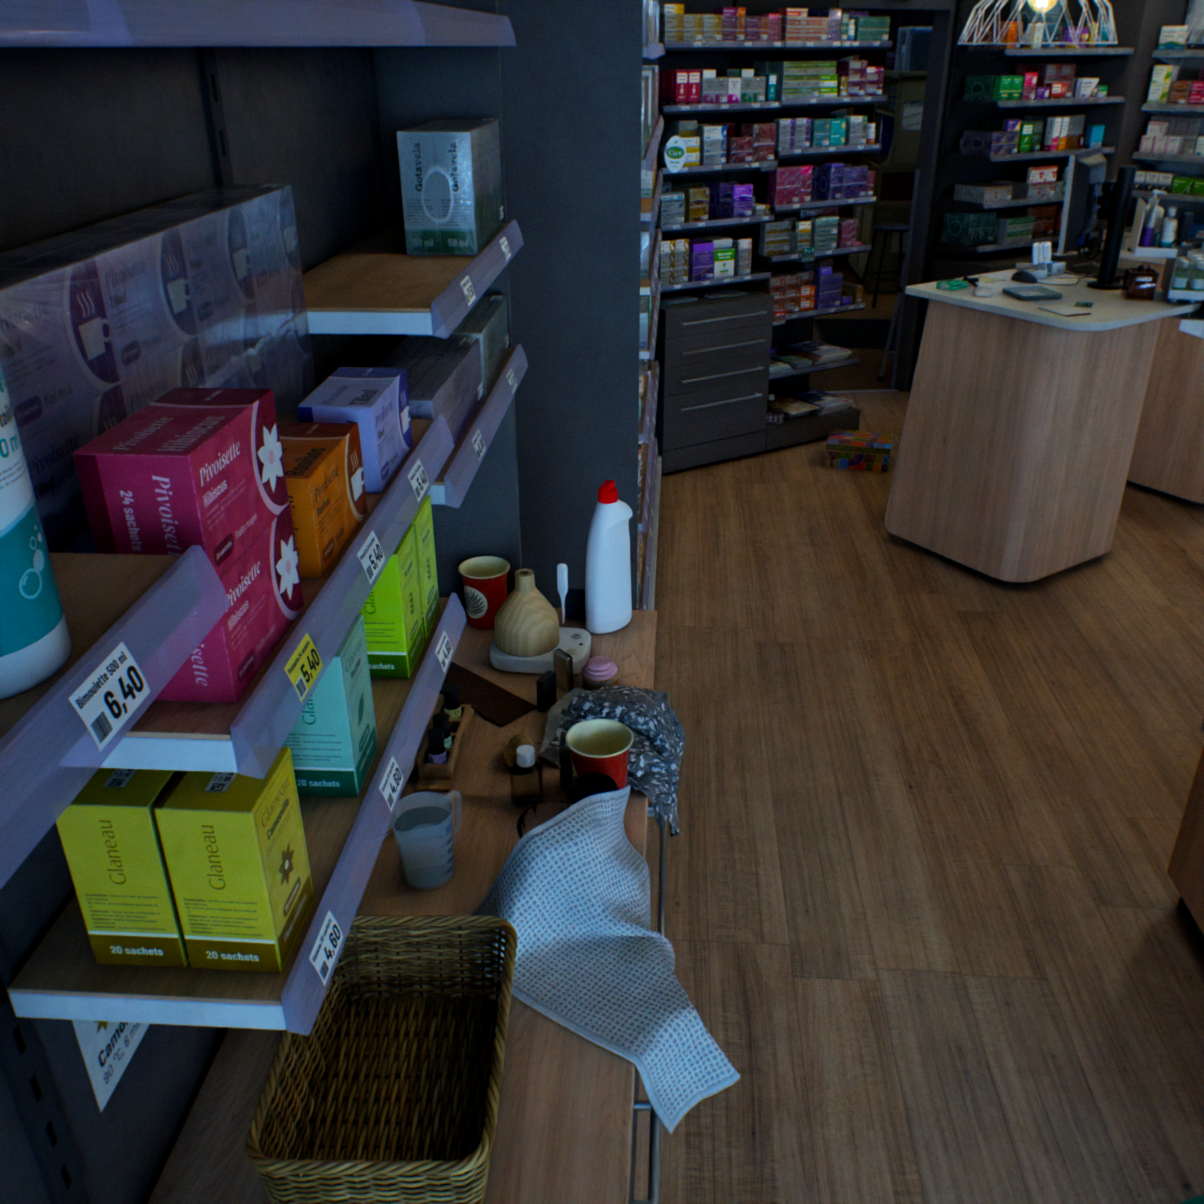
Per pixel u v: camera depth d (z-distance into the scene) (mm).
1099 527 4209
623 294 2937
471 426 1427
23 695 469
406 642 1123
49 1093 826
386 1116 1062
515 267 2923
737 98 4675
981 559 4139
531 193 2836
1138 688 3473
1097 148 4032
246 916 754
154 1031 1008
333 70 1453
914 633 3803
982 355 3901
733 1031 2271
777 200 4988
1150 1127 2066
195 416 676
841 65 4953
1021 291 3969
